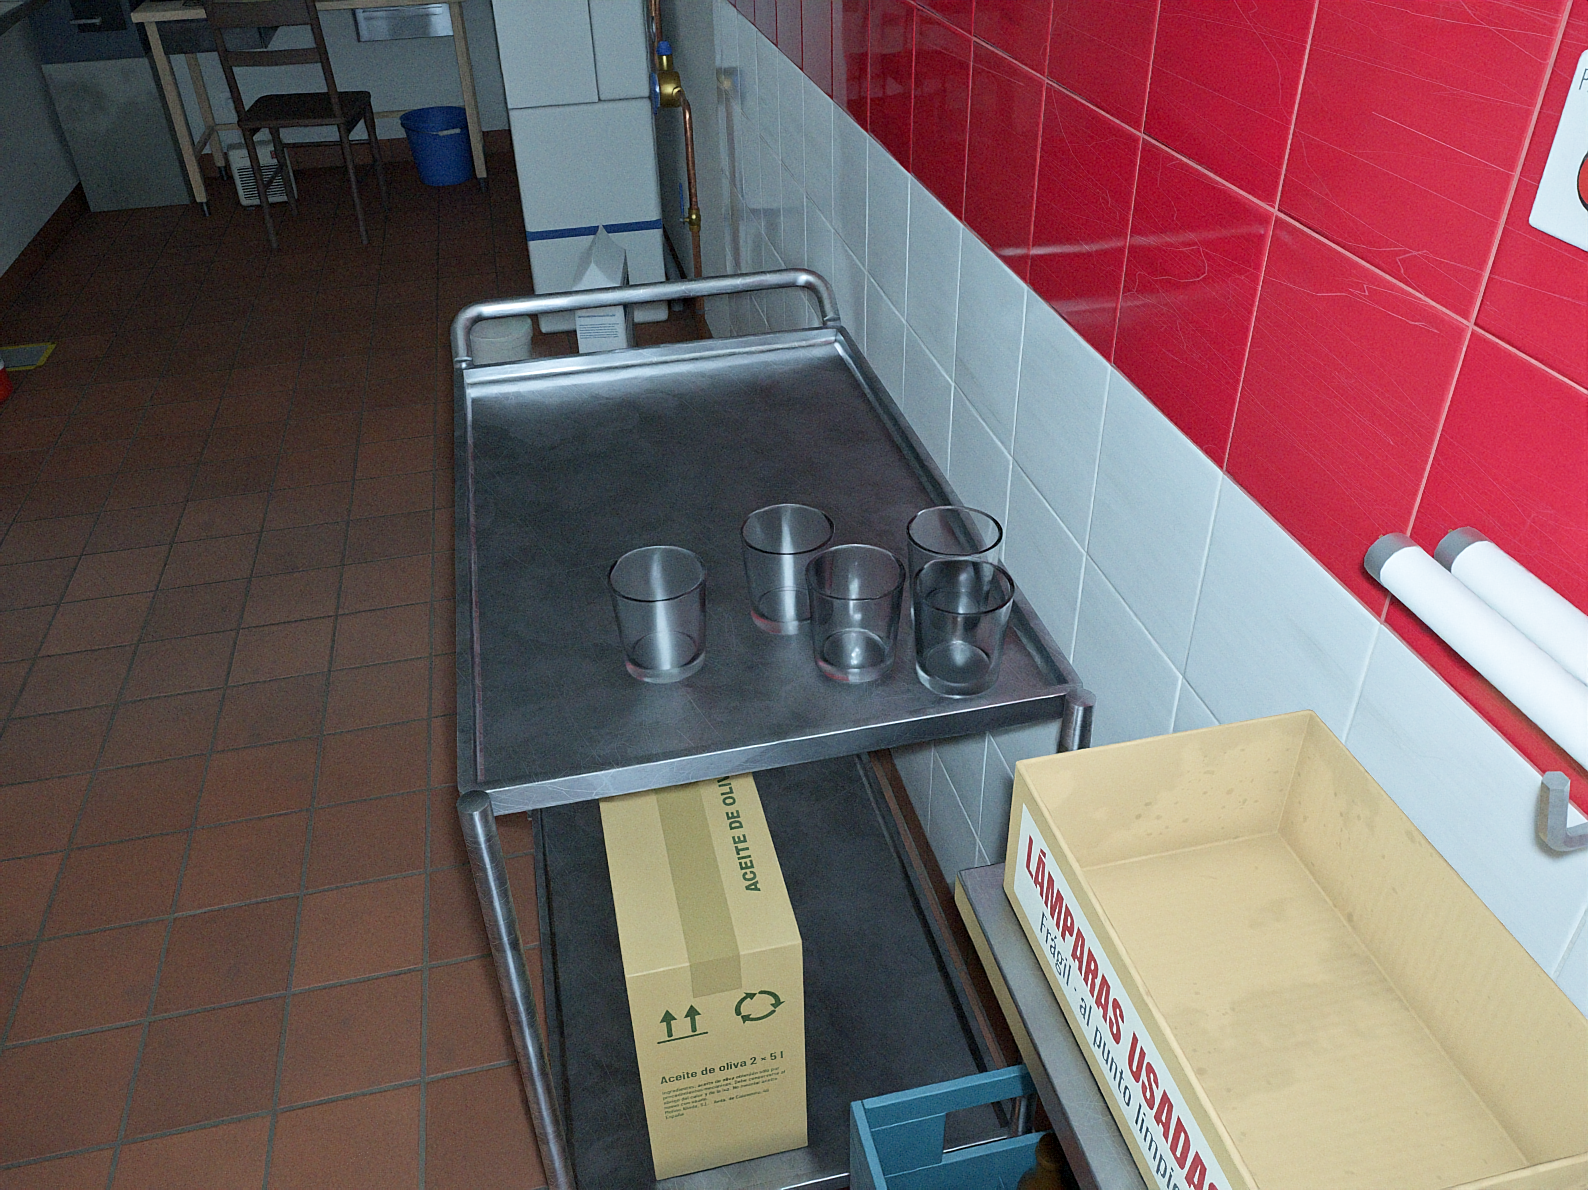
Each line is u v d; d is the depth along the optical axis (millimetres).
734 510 1297
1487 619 594
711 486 1339
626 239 3783
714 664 1085
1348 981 747
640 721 1025
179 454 3299
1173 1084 597
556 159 3609
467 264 4431
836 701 1040
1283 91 810
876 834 1775
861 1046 1491
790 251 2382
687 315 4002
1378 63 719
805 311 2329
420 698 2442
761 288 1663
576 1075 1467
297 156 5418
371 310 4096
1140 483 1090
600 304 1625
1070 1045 720
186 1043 1807
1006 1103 1406
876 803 1819
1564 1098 618
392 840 2130
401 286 4269
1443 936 692
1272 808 834
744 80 2583
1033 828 741
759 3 2331
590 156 3625
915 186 1581
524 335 3453
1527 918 701
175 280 4365
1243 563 942
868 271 1860
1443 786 755
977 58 1317
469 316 1588
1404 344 732
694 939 1196
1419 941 713
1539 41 606
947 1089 1129
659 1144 1321
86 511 3065
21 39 4639
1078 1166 675
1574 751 541
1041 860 735
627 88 3545
